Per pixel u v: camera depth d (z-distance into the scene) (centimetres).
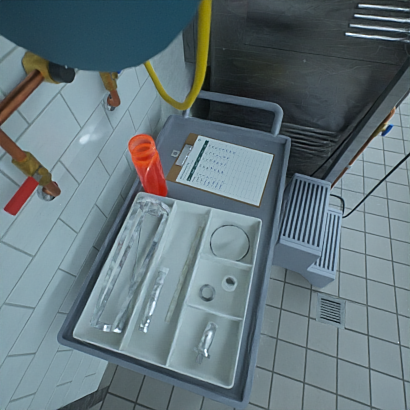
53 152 53.1
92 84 59.6
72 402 89.8
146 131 94.8
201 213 74.4
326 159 135.6
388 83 98.6
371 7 80.3
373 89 102.0
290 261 124.8
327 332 132.5
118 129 75.6
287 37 94.5
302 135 132.4
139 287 65.0
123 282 65.6
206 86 167.2
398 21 81.5
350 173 182.1
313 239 111.4
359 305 138.7
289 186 137.5
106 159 73.3
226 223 73.4
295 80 107.9
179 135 91.1
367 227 161.2
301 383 122.1
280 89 113.4
